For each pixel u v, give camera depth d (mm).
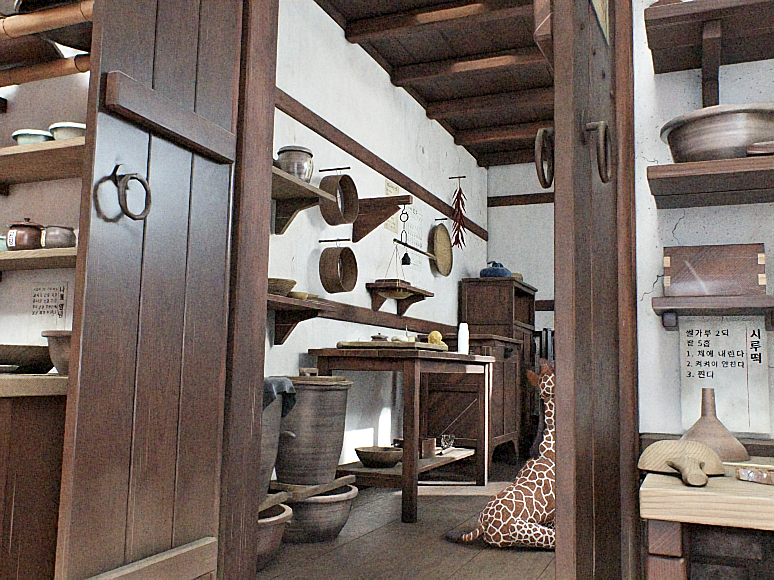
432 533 2909
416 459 3144
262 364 2048
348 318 3804
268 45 2114
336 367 3324
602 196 1331
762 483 1045
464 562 2479
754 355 1443
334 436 2782
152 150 1641
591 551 1140
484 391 4194
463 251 5771
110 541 1497
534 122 5352
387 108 4394
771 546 1404
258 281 2038
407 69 4397
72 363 1435
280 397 2394
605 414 1296
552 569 2415
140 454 1585
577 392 1069
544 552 2641
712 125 1304
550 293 6186
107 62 1515
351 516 3207
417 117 4871
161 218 1666
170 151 1701
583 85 1185
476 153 6127
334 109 3741
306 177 3032
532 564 2473
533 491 2756
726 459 1316
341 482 2900
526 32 3955
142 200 1608
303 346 3392
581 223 1135
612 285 1430
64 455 1418
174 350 1701
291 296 3018
